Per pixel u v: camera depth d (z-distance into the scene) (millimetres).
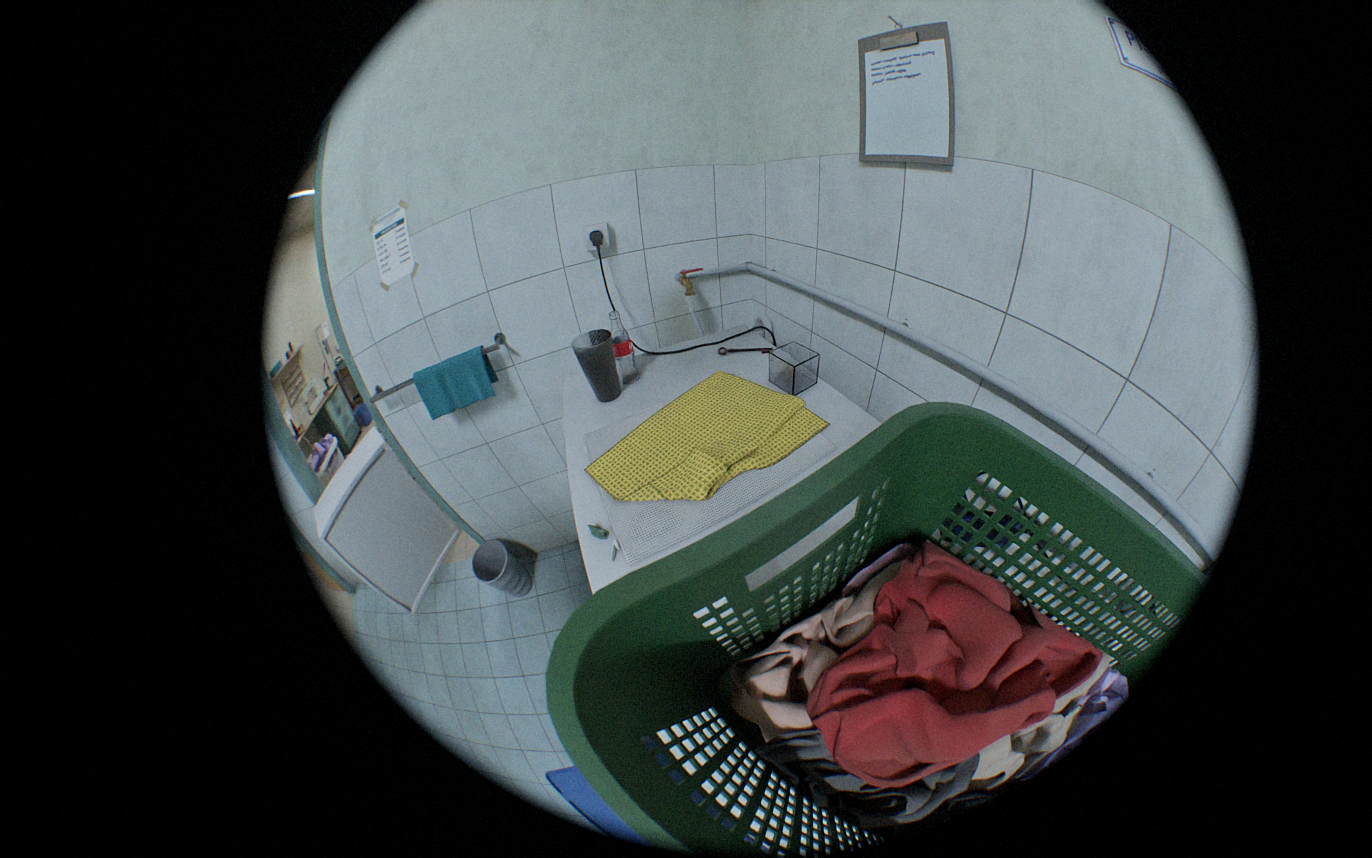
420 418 576
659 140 700
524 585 858
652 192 772
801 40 482
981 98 272
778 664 162
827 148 599
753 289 1112
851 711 89
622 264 828
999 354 428
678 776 254
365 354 371
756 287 1089
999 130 280
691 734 91
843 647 153
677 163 765
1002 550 192
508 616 728
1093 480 129
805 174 693
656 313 963
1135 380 203
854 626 167
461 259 531
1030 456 174
